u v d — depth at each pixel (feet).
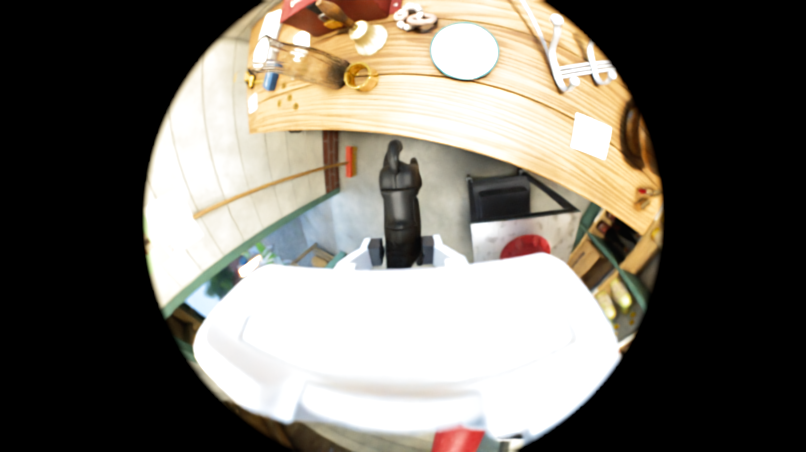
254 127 1.493
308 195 4.018
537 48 0.390
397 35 0.617
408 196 0.369
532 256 0.231
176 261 0.935
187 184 1.052
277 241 11.016
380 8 0.444
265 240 12.876
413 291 0.203
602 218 2.024
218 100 1.049
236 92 1.262
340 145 4.439
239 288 0.178
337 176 4.985
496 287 0.188
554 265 0.195
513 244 1.559
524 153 0.762
